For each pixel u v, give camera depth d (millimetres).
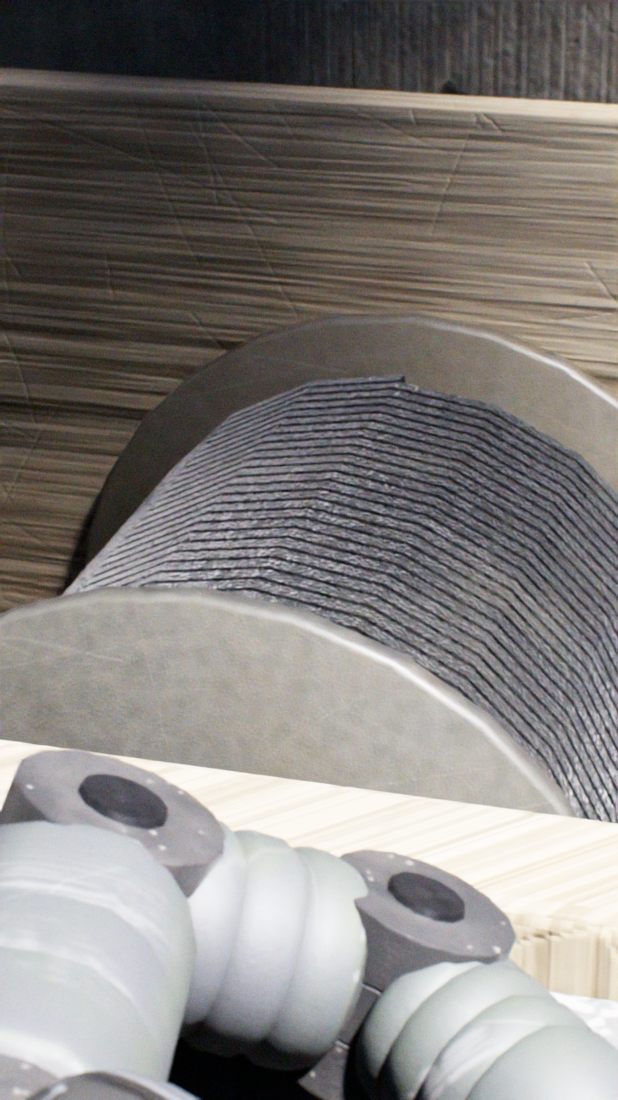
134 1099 117
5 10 1215
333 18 1169
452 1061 151
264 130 965
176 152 979
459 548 865
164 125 976
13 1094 120
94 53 1211
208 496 896
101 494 1042
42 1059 125
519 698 817
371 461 903
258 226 982
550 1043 150
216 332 1006
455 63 1161
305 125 960
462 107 941
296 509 864
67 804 152
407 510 873
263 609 750
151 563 848
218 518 869
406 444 919
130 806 154
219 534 855
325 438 926
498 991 154
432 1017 153
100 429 1039
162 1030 136
